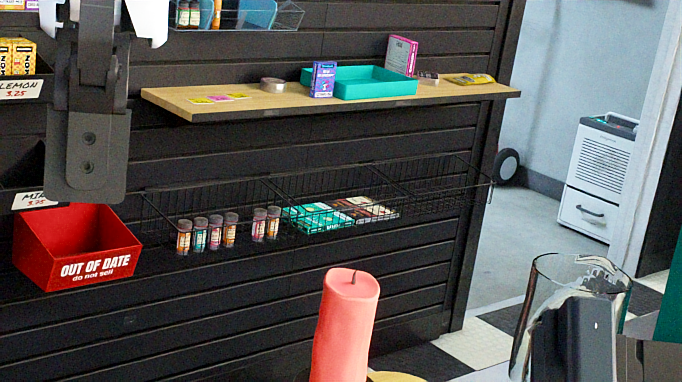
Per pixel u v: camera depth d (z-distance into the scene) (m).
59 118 0.402
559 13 4.892
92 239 2.323
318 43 2.585
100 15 0.360
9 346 2.277
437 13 2.841
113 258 2.159
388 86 2.532
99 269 2.155
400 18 2.751
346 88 2.432
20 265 2.179
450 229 3.201
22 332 2.288
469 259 3.330
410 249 3.104
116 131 0.409
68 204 2.090
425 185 3.050
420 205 3.065
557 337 0.863
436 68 2.912
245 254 2.654
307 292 2.882
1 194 1.959
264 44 2.472
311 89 2.426
